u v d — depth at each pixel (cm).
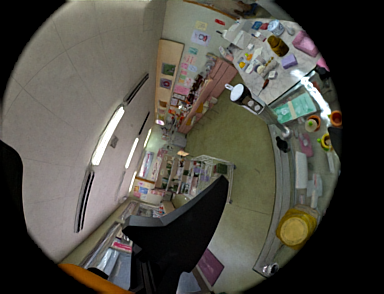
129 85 157.1
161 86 329.8
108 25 43.2
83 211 85.3
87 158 100.9
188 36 156.3
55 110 41.9
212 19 98.0
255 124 119.2
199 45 173.0
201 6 74.4
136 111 247.0
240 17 117.1
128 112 199.7
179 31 147.5
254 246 37.9
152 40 143.6
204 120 375.0
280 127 20.9
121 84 130.7
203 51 186.2
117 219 196.8
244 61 56.1
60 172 54.9
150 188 469.2
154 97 392.1
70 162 69.8
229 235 80.0
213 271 46.4
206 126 337.2
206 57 185.2
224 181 5.9
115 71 101.3
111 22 42.8
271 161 76.8
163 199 457.4
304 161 11.9
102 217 151.7
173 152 573.5
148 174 497.1
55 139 47.7
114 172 205.2
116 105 142.1
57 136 49.6
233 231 79.1
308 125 11.0
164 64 240.0
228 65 176.5
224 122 221.6
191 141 474.8
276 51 19.1
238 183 120.4
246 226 67.0
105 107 114.9
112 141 163.8
